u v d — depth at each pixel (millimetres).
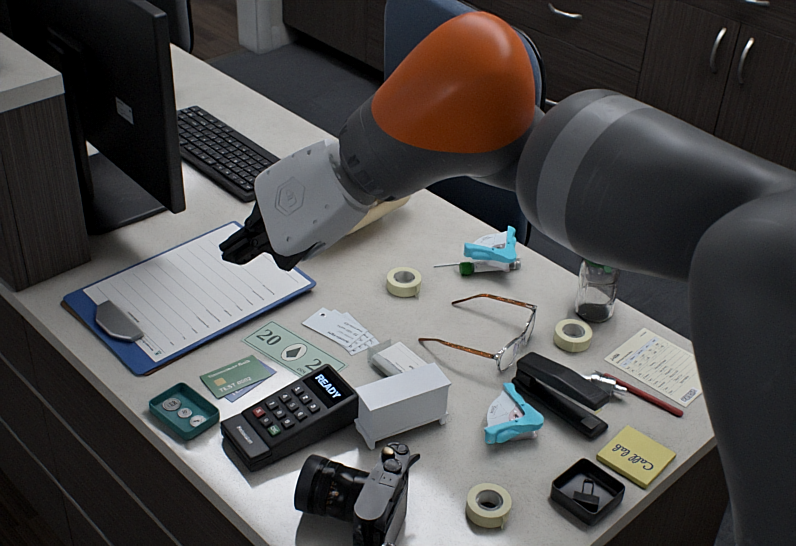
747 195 770
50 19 1690
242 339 1508
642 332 1562
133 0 1445
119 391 1408
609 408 1423
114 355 1468
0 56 1498
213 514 1321
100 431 1534
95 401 1496
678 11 2754
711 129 2821
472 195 2018
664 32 2811
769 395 641
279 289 1585
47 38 1731
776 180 769
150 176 1607
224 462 1310
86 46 1608
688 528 1509
